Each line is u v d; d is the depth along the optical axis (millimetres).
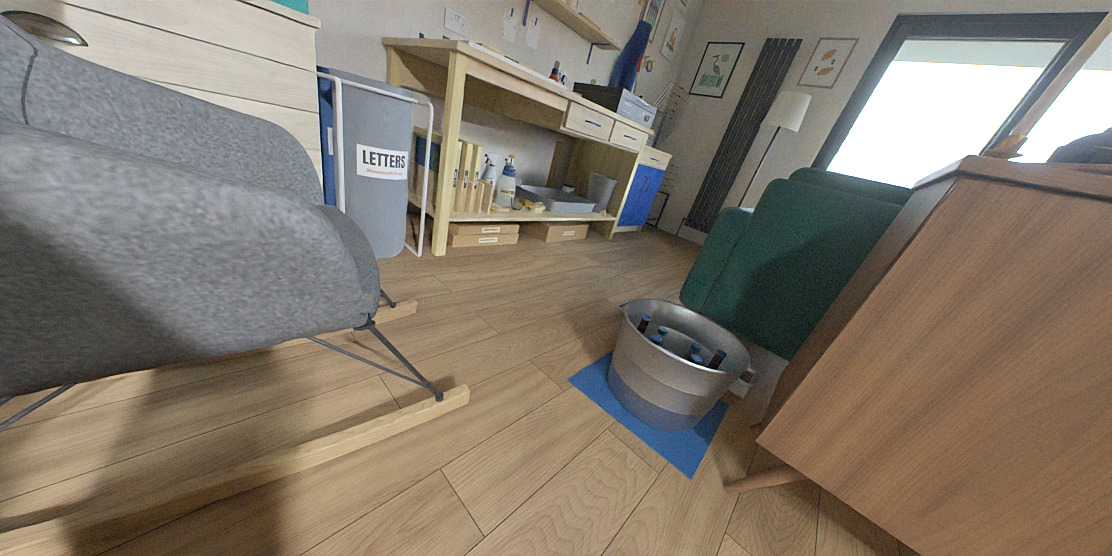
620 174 2703
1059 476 419
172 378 684
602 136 2026
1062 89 531
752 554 654
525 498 642
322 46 1439
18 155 218
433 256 1564
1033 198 399
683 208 3676
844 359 546
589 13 2345
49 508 464
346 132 1145
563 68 2410
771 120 2730
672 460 810
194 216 279
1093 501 405
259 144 647
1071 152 489
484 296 1335
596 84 2184
